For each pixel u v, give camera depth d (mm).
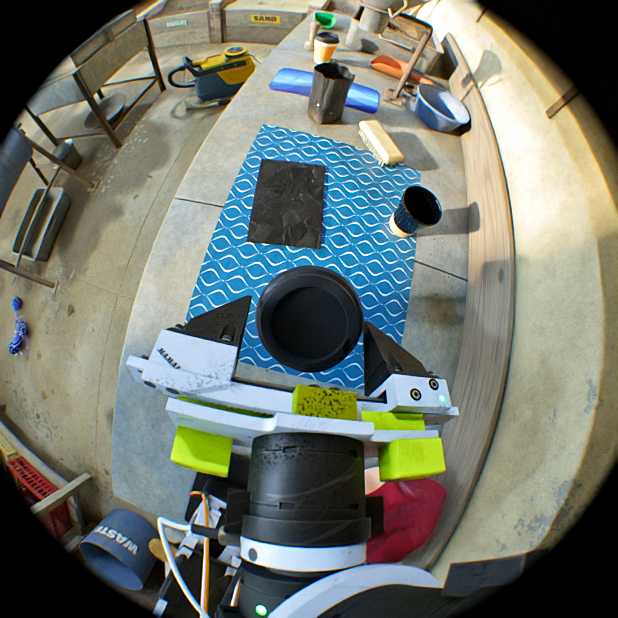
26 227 1026
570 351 247
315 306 190
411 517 303
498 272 432
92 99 791
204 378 114
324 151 539
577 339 237
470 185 566
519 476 255
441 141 605
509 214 424
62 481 735
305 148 534
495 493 284
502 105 429
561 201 286
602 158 163
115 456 381
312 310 191
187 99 1412
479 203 522
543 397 277
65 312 1101
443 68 722
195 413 102
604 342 183
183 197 482
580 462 155
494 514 258
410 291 513
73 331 1096
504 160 454
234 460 410
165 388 107
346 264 502
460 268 540
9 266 743
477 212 529
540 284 339
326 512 80
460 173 593
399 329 497
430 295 518
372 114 584
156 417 413
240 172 505
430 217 465
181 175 1315
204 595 123
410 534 298
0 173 447
